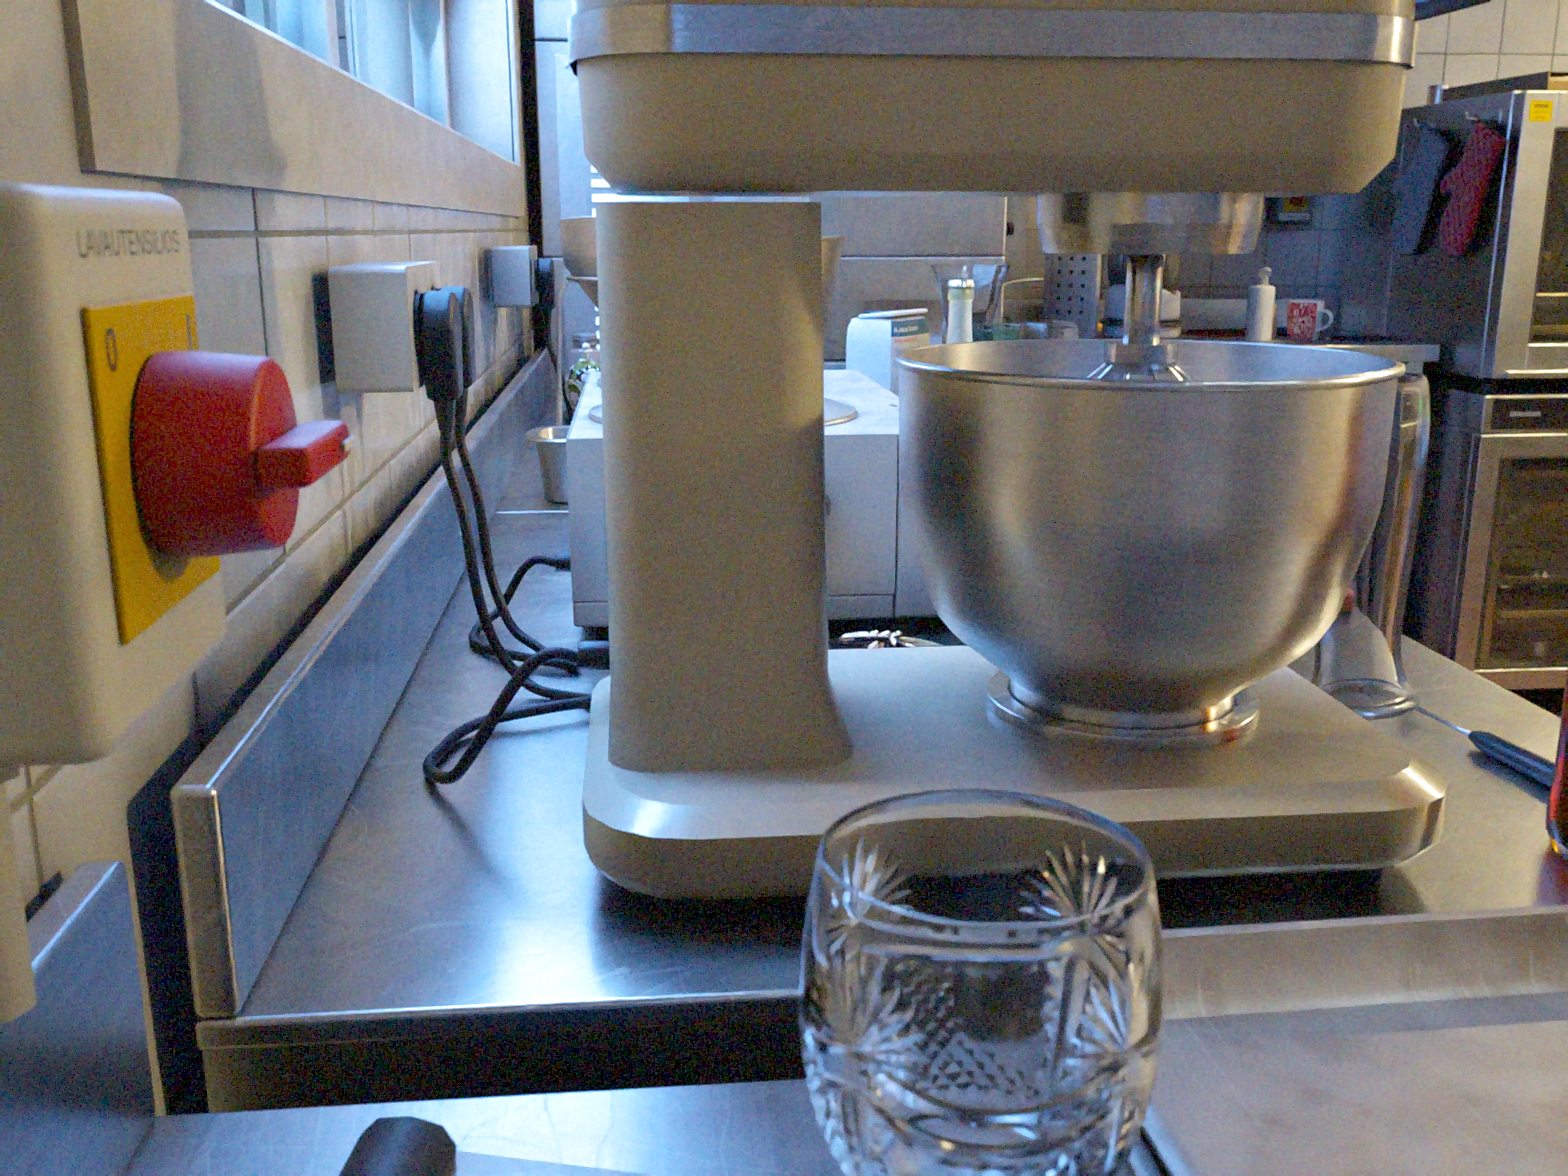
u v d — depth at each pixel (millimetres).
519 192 2016
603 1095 451
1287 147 554
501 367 1769
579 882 598
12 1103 342
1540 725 786
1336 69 548
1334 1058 361
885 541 941
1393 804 572
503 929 558
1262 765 595
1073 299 2787
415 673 880
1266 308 3450
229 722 536
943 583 620
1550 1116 337
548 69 2201
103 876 408
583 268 1544
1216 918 567
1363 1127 333
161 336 310
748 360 560
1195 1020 378
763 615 584
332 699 651
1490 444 3270
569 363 2310
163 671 312
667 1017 510
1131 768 591
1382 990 389
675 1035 514
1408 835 575
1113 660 578
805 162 541
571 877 603
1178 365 726
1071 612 572
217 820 477
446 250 1291
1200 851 565
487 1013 503
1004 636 599
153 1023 493
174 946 517
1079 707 627
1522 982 393
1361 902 580
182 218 333
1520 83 3238
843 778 581
